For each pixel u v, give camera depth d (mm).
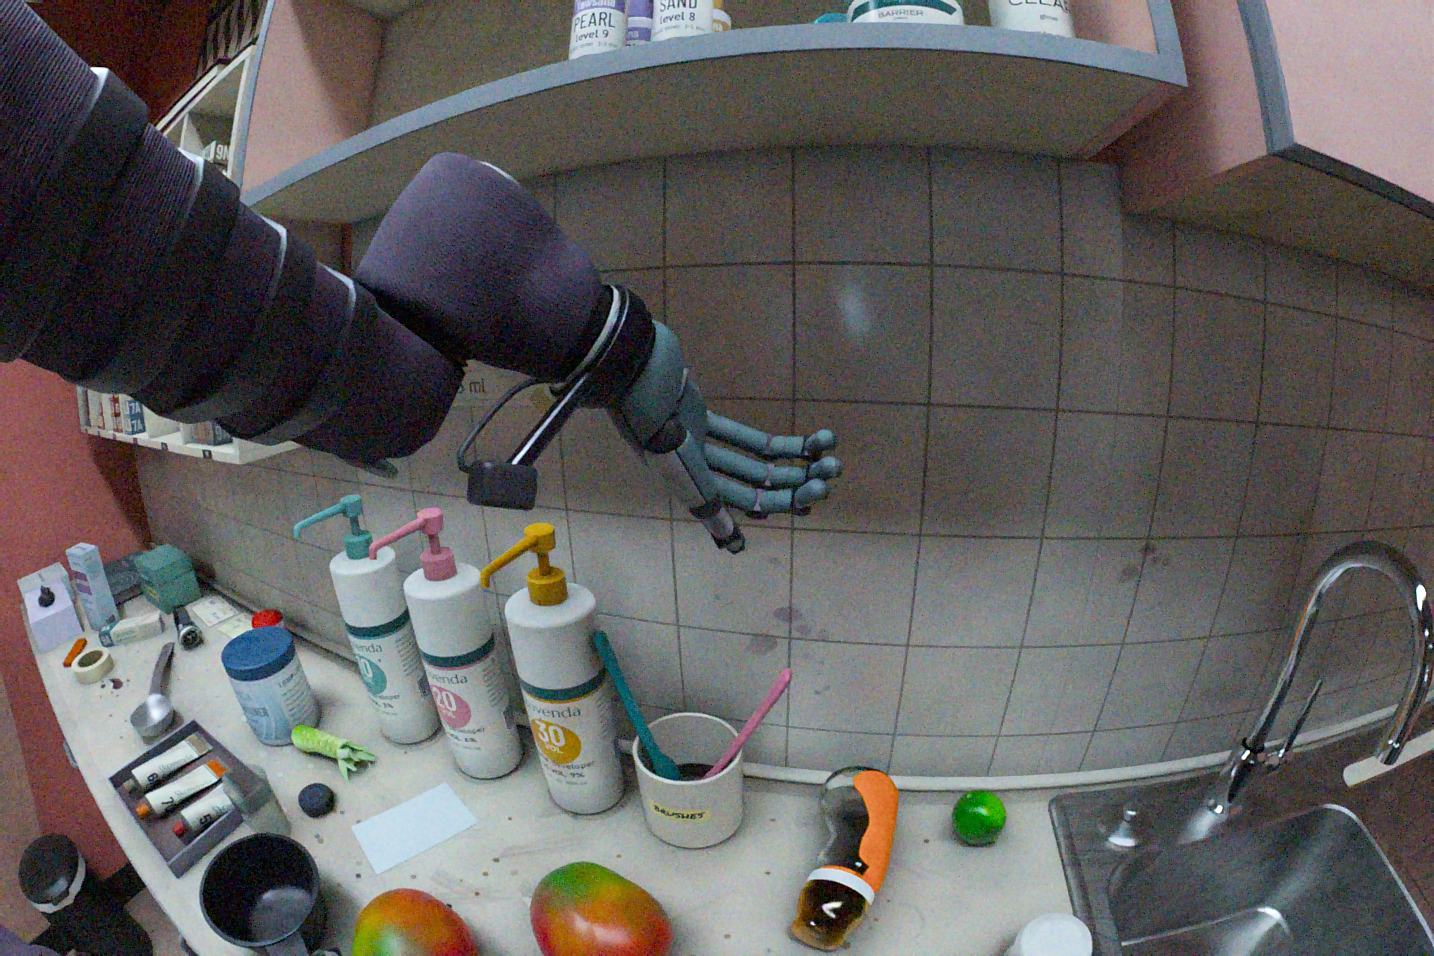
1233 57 174
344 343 131
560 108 300
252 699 421
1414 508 319
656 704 543
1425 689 152
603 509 506
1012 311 401
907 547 456
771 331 443
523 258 211
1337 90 133
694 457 309
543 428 226
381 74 468
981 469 430
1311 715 391
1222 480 383
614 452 492
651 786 417
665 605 514
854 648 484
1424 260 205
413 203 184
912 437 437
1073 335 393
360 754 458
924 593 461
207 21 528
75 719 284
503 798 464
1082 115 274
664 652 526
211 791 326
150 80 608
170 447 457
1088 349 393
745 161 418
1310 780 332
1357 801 266
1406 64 106
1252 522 382
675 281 450
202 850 247
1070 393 403
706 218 434
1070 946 237
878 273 416
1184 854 334
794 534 473
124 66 528
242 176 335
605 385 256
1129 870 347
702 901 367
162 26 576
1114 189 360
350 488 584
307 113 392
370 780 441
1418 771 241
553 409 235
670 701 539
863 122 345
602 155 413
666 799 413
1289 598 382
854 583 471
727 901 368
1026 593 442
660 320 459
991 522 437
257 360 99
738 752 437
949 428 429
